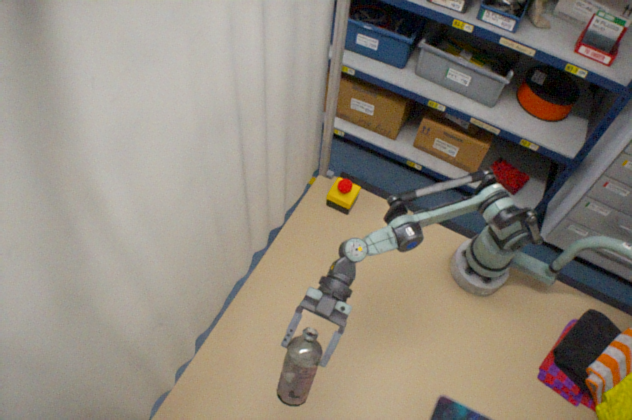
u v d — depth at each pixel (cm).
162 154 59.9
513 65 184.7
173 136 59.9
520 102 196.1
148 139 56.3
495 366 105.5
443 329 110.1
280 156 100.5
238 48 66.8
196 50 57.8
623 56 156.7
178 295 85.9
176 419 96.0
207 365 102.8
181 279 83.6
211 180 77.9
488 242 104.7
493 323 111.4
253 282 114.5
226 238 96.1
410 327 110.0
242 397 99.4
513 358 106.7
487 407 100.3
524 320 112.1
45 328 52.0
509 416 99.3
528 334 110.2
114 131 50.3
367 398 100.5
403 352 106.6
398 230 77.6
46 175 43.4
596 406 96.8
